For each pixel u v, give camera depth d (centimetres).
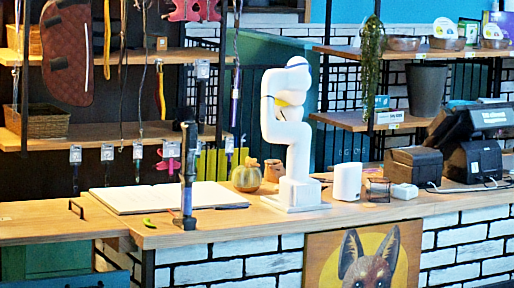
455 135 405.7
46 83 447.7
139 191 359.6
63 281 304.9
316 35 852.4
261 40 630.1
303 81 362.7
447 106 611.8
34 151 504.9
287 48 603.5
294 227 337.7
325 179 397.8
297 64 367.8
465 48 605.7
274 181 389.0
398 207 360.5
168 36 539.5
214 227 323.8
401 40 568.5
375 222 355.5
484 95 892.8
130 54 490.0
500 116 402.3
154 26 534.8
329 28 585.0
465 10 940.4
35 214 324.5
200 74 487.0
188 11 474.4
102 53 487.7
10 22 493.8
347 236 351.0
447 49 591.6
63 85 451.8
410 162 386.7
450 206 373.4
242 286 333.1
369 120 547.4
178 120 498.6
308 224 340.6
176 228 320.0
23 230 305.5
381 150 619.0
